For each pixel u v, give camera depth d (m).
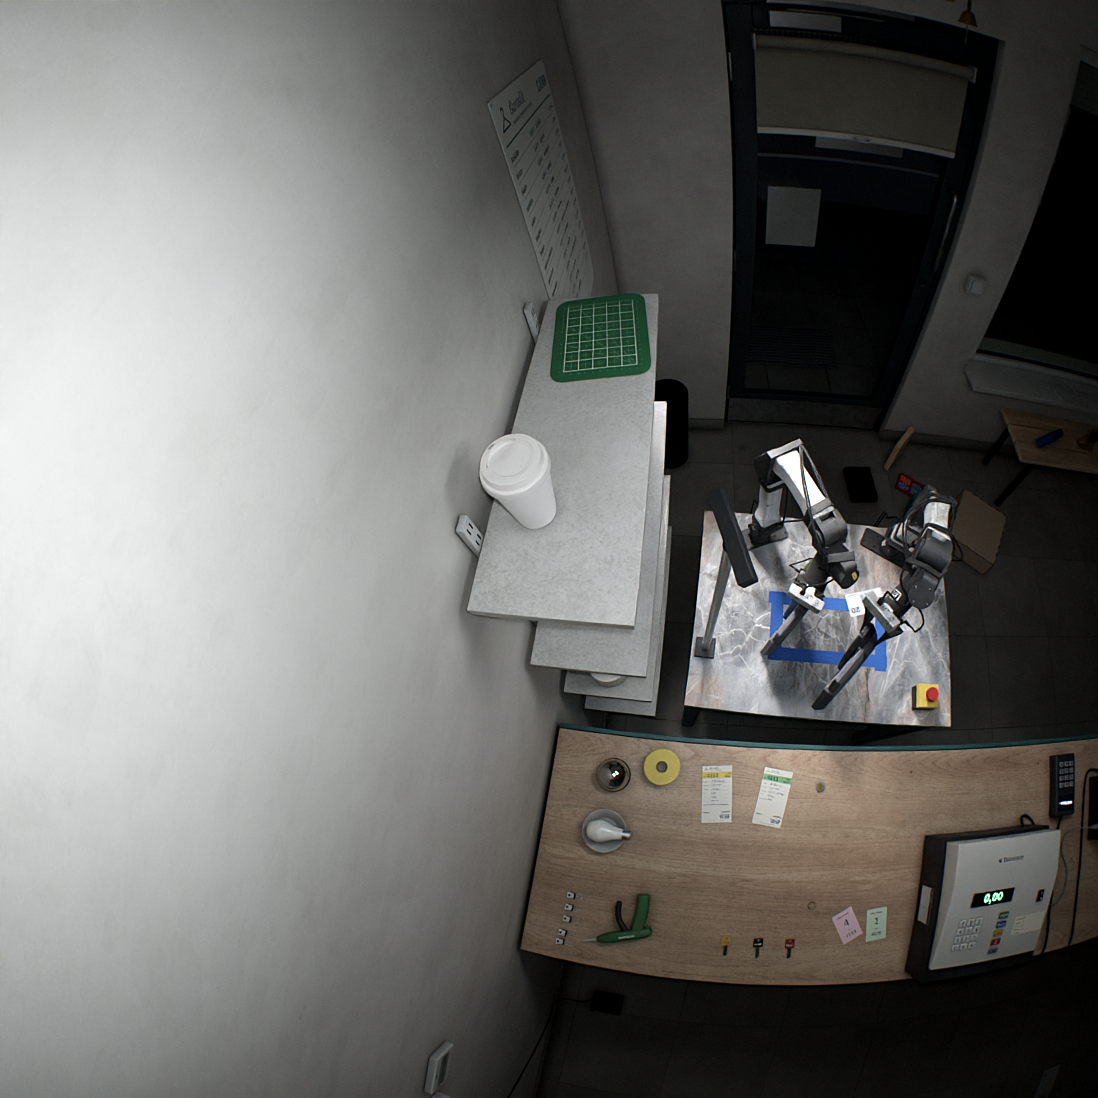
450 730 0.636
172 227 0.200
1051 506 1.809
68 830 0.154
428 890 0.564
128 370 0.199
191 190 0.203
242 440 0.295
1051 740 0.790
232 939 0.252
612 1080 1.273
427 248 0.494
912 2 0.514
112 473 0.199
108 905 0.164
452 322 0.575
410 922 0.513
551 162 0.896
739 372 2.210
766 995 1.327
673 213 1.490
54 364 0.152
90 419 0.181
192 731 0.255
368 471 0.444
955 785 0.847
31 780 0.139
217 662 0.281
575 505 0.668
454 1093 0.588
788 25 0.749
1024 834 0.638
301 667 0.365
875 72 0.790
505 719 0.844
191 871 0.233
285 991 0.289
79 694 0.178
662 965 0.860
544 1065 1.362
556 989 1.485
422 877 0.551
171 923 0.205
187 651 0.256
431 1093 0.478
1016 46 0.444
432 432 0.556
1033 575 1.715
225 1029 0.213
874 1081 0.951
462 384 0.619
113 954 0.154
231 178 0.230
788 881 0.881
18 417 0.138
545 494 0.600
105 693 0.195
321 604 0.390
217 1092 0.175
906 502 2.092
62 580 0.172
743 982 0.792
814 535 0.974
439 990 0.574
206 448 0.265
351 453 0.417
